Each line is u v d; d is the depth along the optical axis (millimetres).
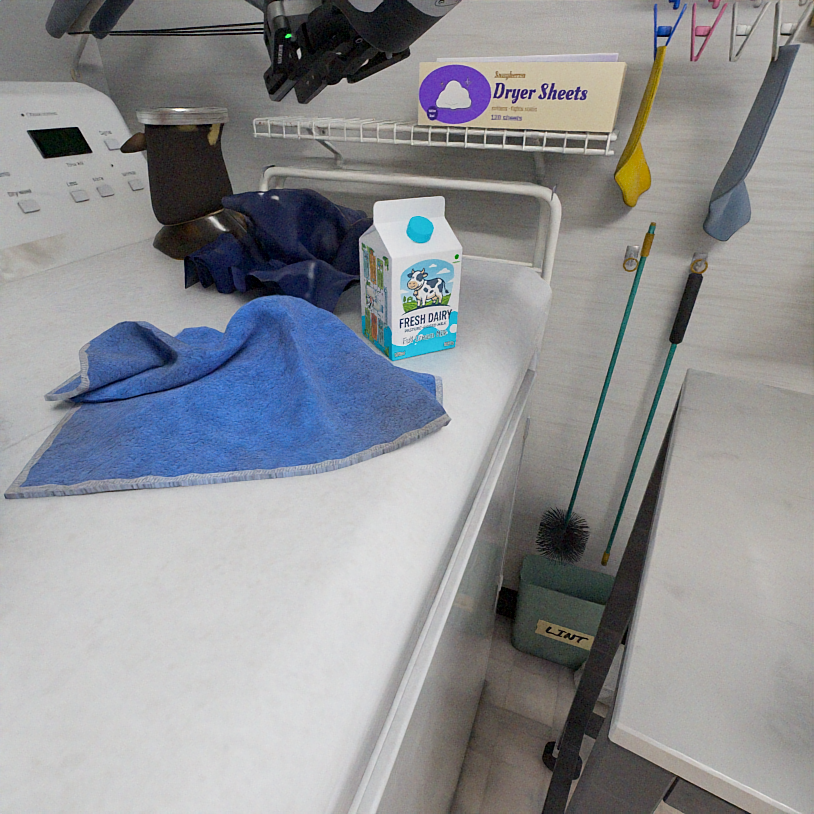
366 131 821
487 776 979
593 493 1003
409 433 316
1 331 452
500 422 411
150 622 212
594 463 969
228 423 320
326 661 208
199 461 293
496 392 409
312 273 486
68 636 206
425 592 264
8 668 195
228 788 166
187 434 308
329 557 242
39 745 172
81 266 611
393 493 283
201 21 831
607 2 638
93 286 553
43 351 420
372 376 347
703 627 284
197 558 240
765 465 406
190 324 469
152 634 207
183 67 880
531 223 799
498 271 610
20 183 605
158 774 165
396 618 238
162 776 165
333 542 249
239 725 179
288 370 339
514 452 550
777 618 290
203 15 825
